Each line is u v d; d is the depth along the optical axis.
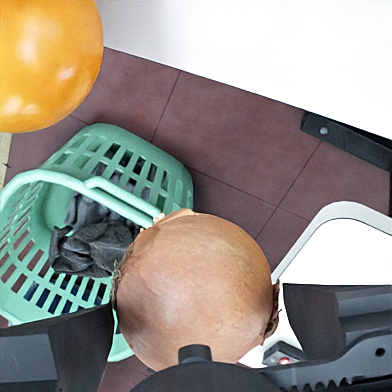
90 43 0.240
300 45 0.267
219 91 1.187
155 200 1.184
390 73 0.264
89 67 0.244
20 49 0.220
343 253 0.753
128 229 1.344
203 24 0.271
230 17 0.266
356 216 0.716
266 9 0.259
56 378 0.200
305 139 1.214
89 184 1.078
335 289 0.211
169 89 1.211
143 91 1.229
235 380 0.165
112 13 0.278
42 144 1.396
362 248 0.739
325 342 0.215
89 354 0.234
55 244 1.313
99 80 1.236
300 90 0.282
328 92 0.279
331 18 0.254
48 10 0.222
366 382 0.191
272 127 1.214
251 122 1.218
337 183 1.269
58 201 1.508
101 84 1.242
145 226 1.108
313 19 0.257
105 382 2.104
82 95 0.252
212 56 0.281
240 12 0.263
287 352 0.894
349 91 0.276
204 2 0.264
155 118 1.269
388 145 1.136
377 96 0.274
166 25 0.276
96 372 0.240
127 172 1.200
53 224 1.573
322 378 0.186
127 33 0.283
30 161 1.443
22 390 0.194
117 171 1.292
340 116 0.286
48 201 1.517
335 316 0.200
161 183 1.308
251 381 0.168
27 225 1.500
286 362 0.896
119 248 1.320
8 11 0.217
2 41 0.218
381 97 0.274
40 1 0.221
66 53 0.230
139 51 0.289
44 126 0.255
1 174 1.499
